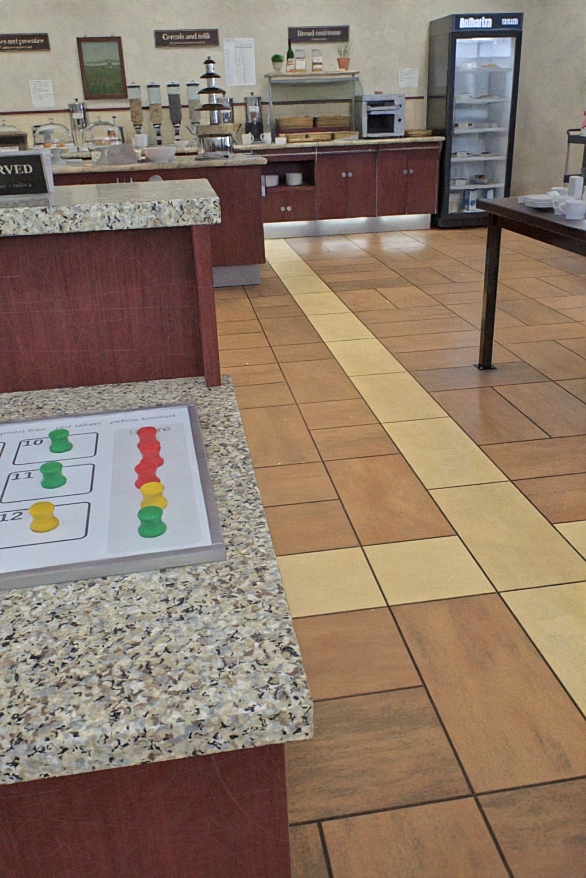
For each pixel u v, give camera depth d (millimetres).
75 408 905
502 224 3362
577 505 2455
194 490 681
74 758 433
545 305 4820
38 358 958
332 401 3392
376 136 7287
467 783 1473
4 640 508
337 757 1542
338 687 1727
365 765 1521
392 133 7301
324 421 3181
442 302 4984
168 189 976
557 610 1957
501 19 7020
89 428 824
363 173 7436
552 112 8100
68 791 468
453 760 1525
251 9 7267
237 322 4702
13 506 665
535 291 5174
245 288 5579
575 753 1530
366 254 6663
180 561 580
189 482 696
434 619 1941
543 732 1583
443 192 7600
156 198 880
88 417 853
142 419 843
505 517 2401
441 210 7707
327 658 1819
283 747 482
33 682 470
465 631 1893
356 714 1649
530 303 4878
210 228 5416
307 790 1470
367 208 7578
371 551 2246
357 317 4717
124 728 433
